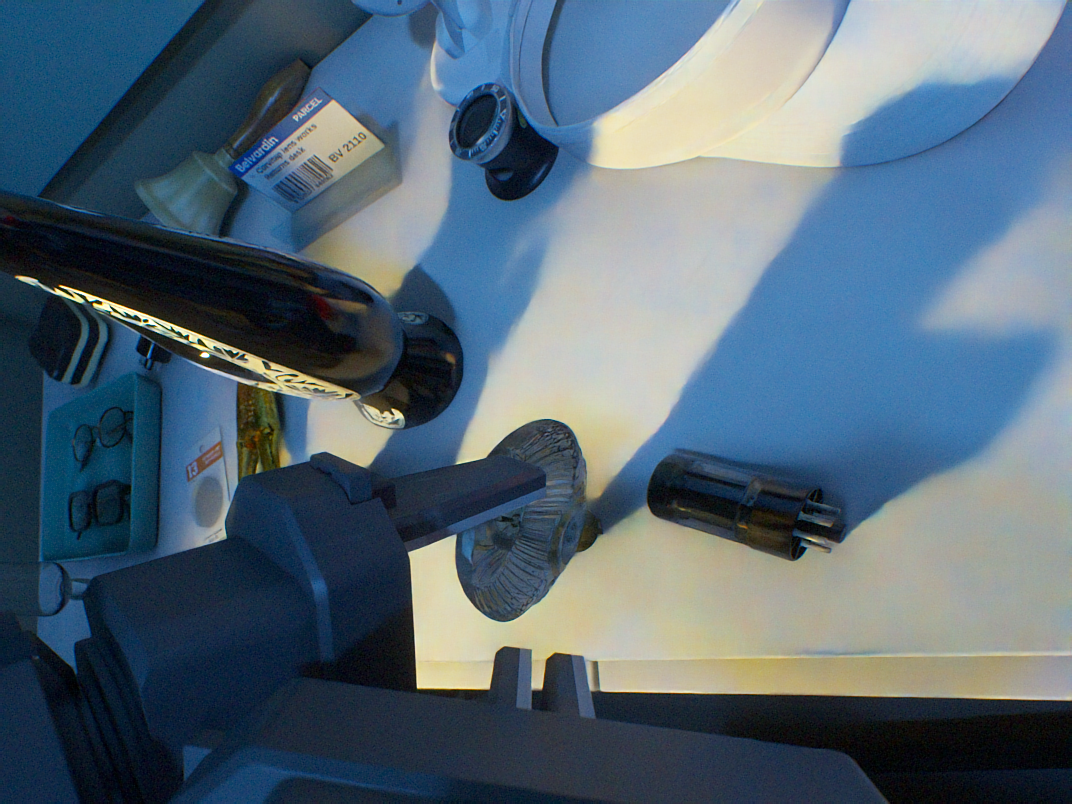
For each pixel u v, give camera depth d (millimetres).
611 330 361
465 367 425
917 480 269
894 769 853
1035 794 763
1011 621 248
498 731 112
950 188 268
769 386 308
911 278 274
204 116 602
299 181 511
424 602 435
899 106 261
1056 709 896
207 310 294
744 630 309
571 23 389
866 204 286
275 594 157
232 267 293
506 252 410
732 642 312
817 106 275
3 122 566
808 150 291
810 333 298
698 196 334
